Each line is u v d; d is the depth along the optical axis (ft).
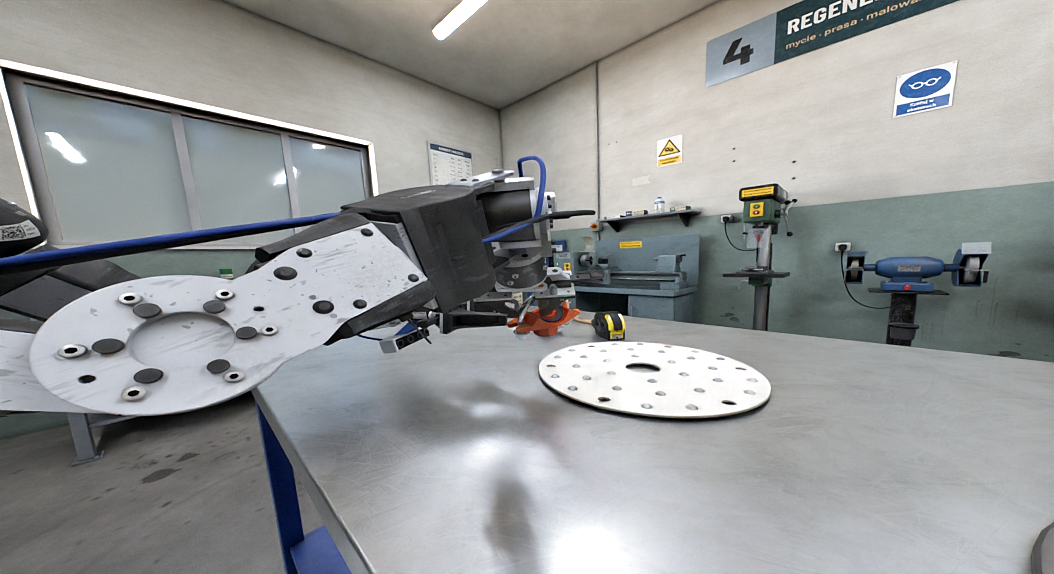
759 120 7.276
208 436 5.496
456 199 0.601
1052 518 0.670
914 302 5.494
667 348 1.890
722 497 0.751
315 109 8.456
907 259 5.436
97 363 0.307
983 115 5.306
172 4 6.621
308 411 1.247
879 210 6.217
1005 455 0.875
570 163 10.793
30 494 4.179
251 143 8.073
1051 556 0.556
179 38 6.719
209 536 3.454
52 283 0.977
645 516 0.702
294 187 8.677
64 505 3.967
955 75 5.431
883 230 6.216
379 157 9.655
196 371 0.344
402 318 0.565
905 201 5.982
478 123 12.032
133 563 3.161
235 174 7.906
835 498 0.739
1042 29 4.861
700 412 1.115
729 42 7.445
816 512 0.701
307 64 8.270
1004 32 5.077
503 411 1.205
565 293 1.169
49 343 0.294
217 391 0.349
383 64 9.555
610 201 9.997
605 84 9.603
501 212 0.822
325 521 0.809
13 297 0.958
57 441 5.462
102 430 5.796
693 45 7.947
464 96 11.538
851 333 6.712
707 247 8.324
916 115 5.771
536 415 1.167
